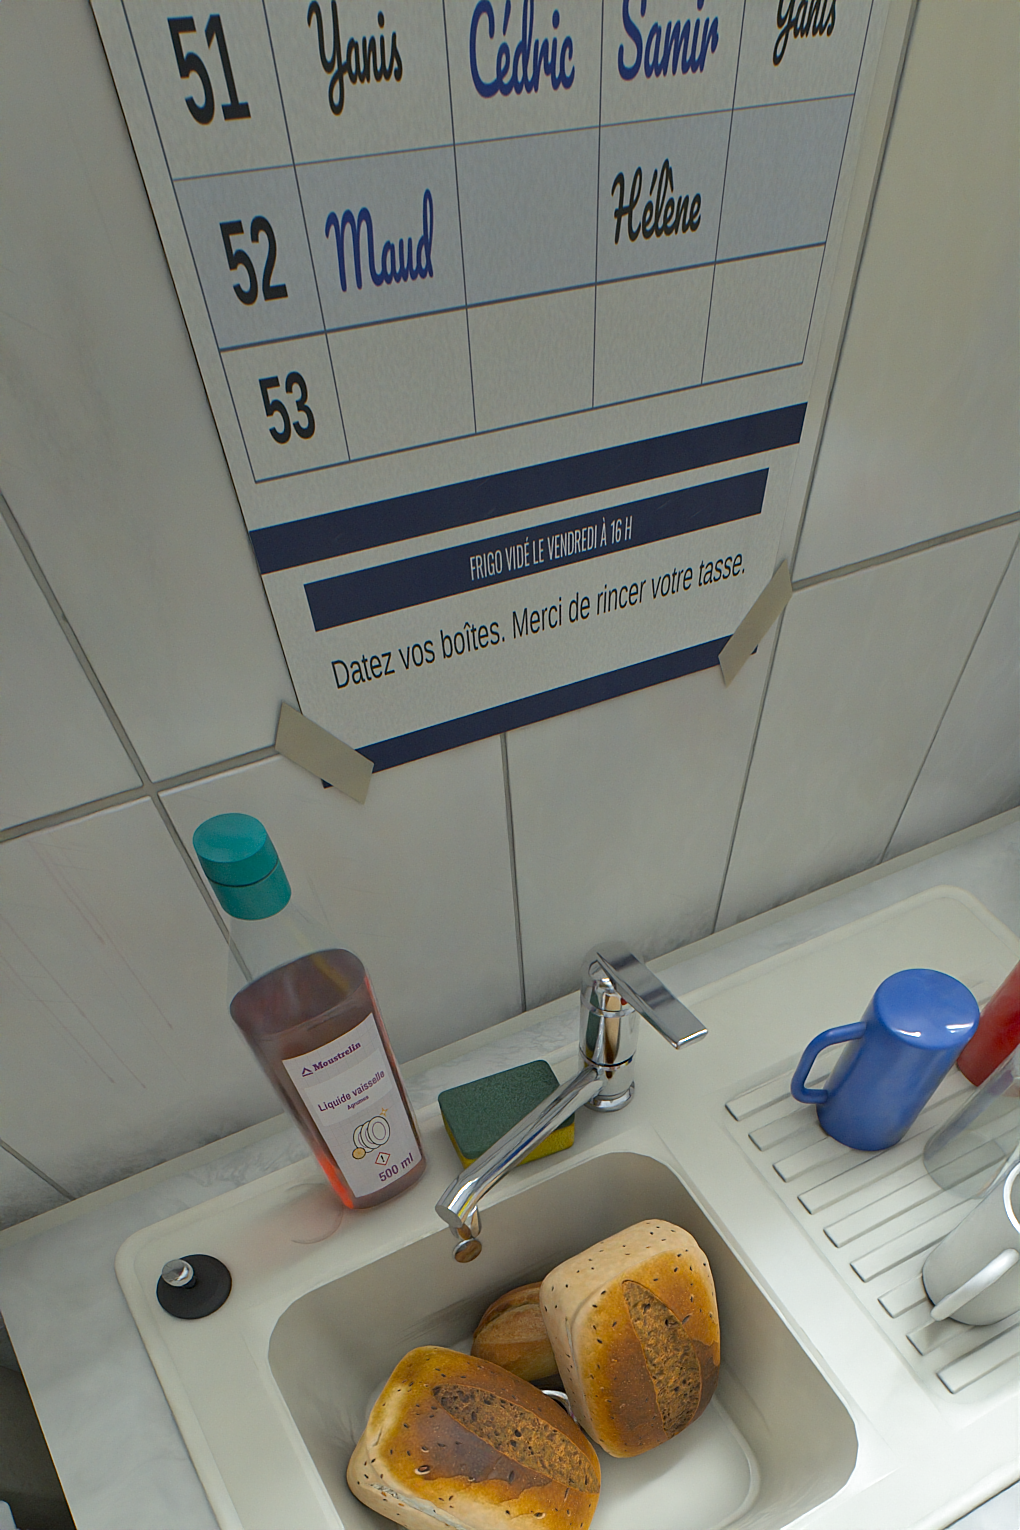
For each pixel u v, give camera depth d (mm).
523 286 231
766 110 226
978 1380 435
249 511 243
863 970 539
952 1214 471
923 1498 404
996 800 579
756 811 464
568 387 256
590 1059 458
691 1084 499
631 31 202
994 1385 435
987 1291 402
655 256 240
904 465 334
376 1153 410
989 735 513
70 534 228
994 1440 416
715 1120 489
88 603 243
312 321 217
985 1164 486
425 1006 462
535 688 334
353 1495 446
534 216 221
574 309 241
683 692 373
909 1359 439
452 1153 475
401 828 359
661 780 410
